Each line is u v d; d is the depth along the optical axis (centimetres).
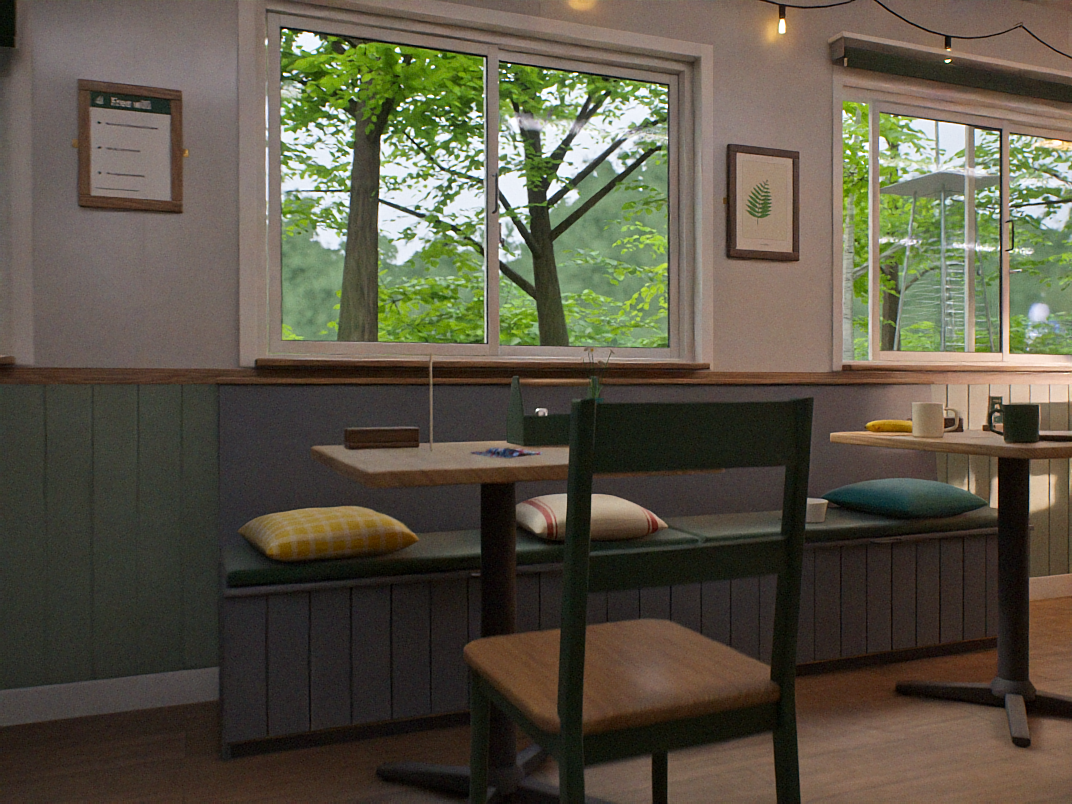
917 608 279.3
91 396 236.0
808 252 320.7
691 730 120.3
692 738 120.3
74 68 234.1
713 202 306.0
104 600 237.1
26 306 225.4
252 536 223.7
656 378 297.5
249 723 206.2
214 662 247.3
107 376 236.9
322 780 196.2
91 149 234.4
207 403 246.2
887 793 189.2
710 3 305.0
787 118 317.0
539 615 233.0
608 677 128.7
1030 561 361.3
